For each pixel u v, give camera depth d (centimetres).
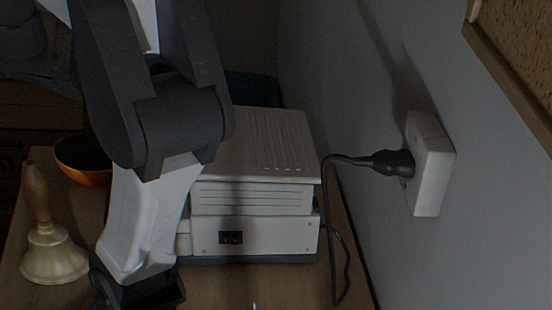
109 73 41.7
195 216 80.3
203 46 46.4
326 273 92.3
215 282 85.3
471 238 59.7
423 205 65.3
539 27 42.8
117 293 64.8
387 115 83.7
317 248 95.8
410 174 64.6
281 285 88.2
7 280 76.7
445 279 66.8
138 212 54.1
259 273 88.8
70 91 72.8
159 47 47.8
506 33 47.4
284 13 170.3
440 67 64.7
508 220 52.2
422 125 63.9
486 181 55.8
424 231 72.2
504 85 46.9
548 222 46.2
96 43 40.8
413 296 77.4
